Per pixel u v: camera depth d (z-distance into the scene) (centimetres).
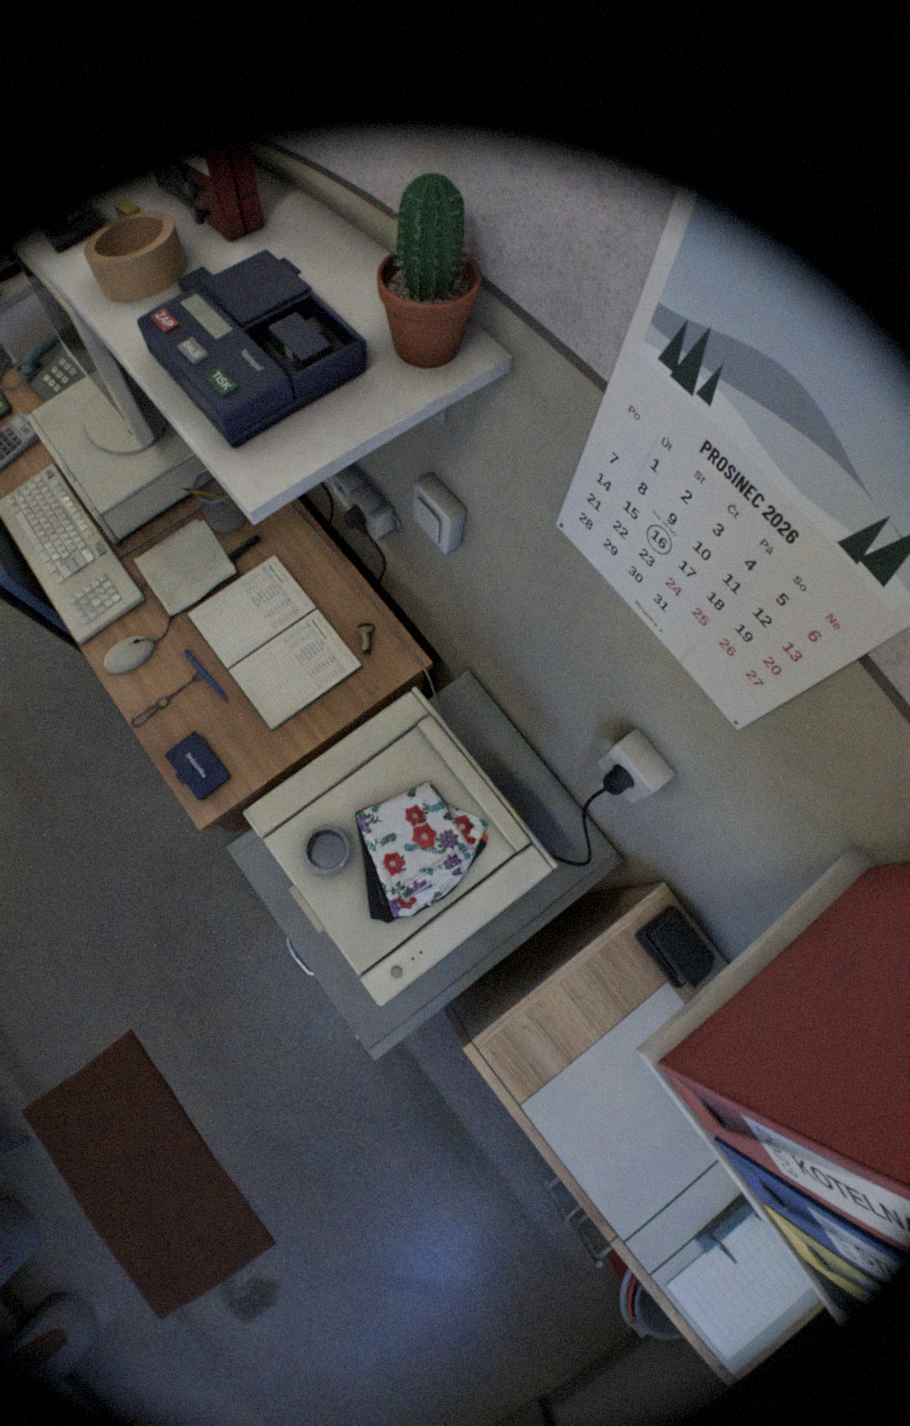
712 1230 87.3
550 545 68.1
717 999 51.1
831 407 31.8
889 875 48.6
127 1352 151.9
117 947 175.1
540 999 95.3
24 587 114.1
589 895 136.0
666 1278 86.3
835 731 48.5
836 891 52.8
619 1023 94.3
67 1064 168.5
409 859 85.9
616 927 97.4
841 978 40.9
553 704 94.1
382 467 91.8
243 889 178.3
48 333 135.3
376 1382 151.0
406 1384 150.8
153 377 52.4
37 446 123.6
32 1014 171.2
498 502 71.4
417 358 50.9
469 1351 152.8
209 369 47.6
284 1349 152.9
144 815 182.7
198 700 111.5
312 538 117.9
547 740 105.2
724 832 74.2
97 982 173.1
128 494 109.1
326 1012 171.5
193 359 47.5
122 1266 156.8
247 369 47.5
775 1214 45.7
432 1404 149.4
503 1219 160.2
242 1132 165.1
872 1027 33.6
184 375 47.9
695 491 45.6
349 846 86.8
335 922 87.3
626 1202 88.9
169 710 111.2
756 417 36.8
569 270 40.8
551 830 109.6
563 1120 91.5
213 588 115.9
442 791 90.9
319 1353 152.8
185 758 107.7
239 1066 168.7
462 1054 169.1
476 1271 157.4
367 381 51.9
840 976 41.3
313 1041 170.0
